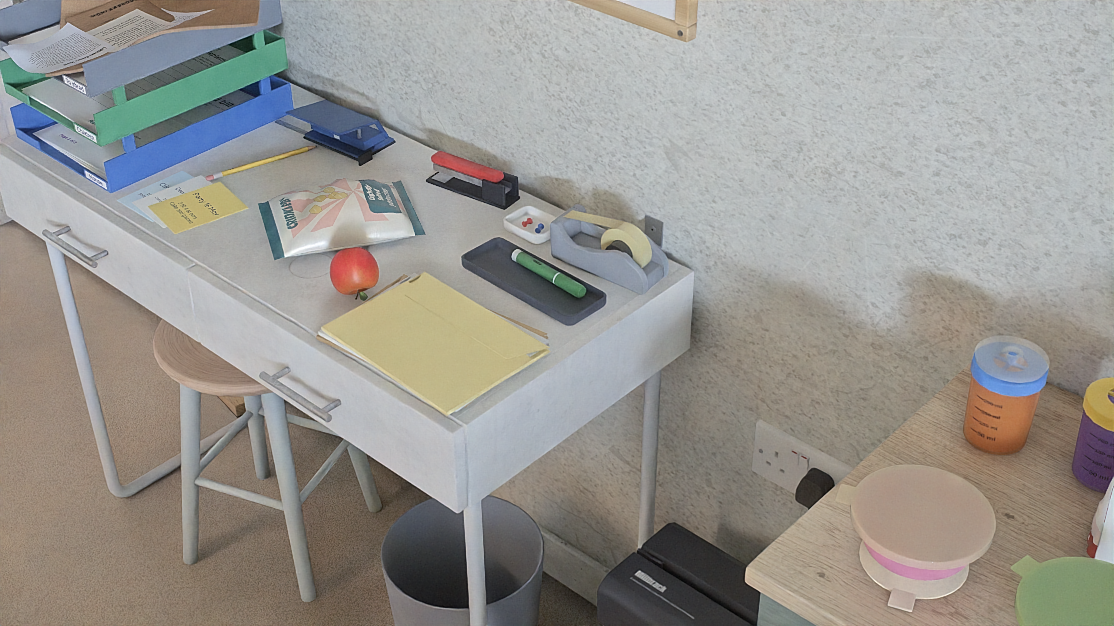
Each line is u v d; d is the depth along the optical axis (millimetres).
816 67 1578
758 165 1700
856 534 1354
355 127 2044
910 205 1573
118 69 1933
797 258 1723
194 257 1868
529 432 1688
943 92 1481
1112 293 1448
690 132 1753
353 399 1694
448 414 1584
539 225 1905
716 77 1685
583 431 2182
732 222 1771
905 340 1663
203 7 2093
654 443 1977
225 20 1967
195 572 2421
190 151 2080
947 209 1541
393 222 1870
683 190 1805
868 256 1646
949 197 1533
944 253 1570
